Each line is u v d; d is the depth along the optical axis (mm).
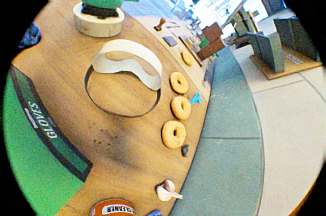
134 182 158
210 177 205
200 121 364
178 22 472
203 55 449
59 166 51
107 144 143
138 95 202
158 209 173
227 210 114
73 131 108
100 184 116
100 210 82
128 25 205
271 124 156
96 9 86
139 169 172
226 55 712
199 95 399
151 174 187
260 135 169
